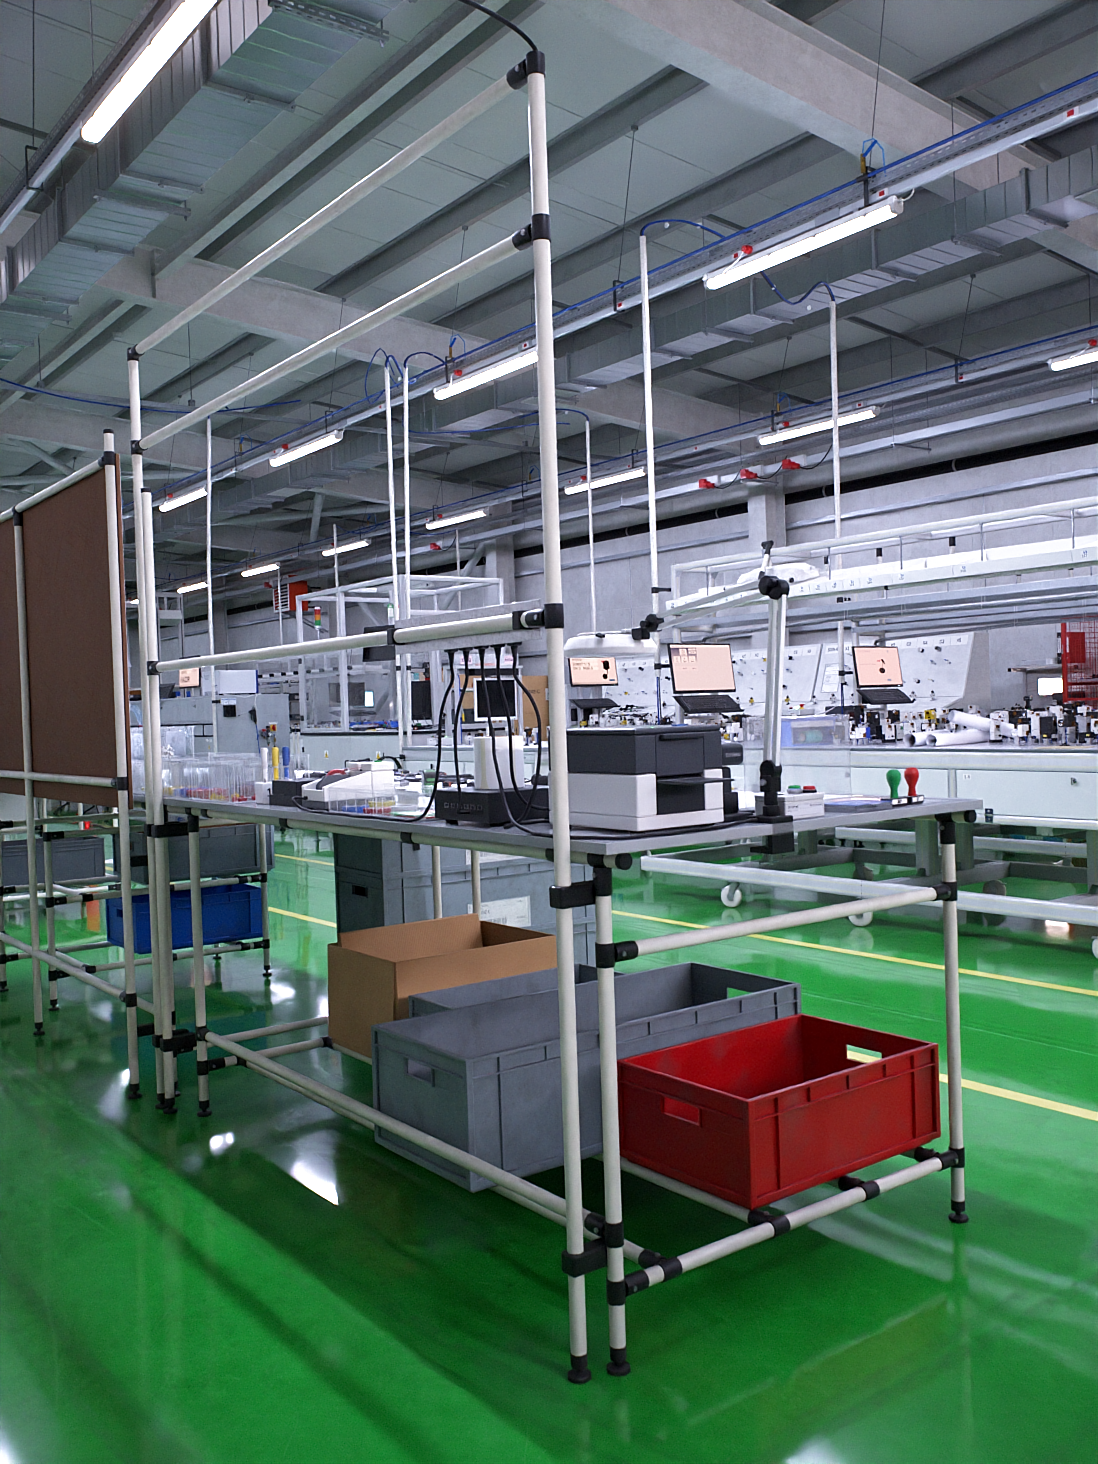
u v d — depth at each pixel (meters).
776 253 7.661
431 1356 2.259
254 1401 2.130
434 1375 2.194
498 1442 1.986
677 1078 2.612
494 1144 2.633
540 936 3.913
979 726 6.327
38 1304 2.513
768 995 3.125
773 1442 1.962
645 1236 2.738
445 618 2.447
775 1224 2.409
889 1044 2.899
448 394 10.668
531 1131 2.690
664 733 2.253
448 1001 3.529
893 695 9.230
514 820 2.324
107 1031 4.718
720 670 8.075
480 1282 2.544
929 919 6.491
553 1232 2.775
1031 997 4.762
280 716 12.833
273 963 5.914
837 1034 3.020
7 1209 3.012
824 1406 2.057
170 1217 2.931
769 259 7.709
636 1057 2.784
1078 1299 2.389
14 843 7.832
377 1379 2.187
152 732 3.686
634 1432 2.001
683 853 7.823
